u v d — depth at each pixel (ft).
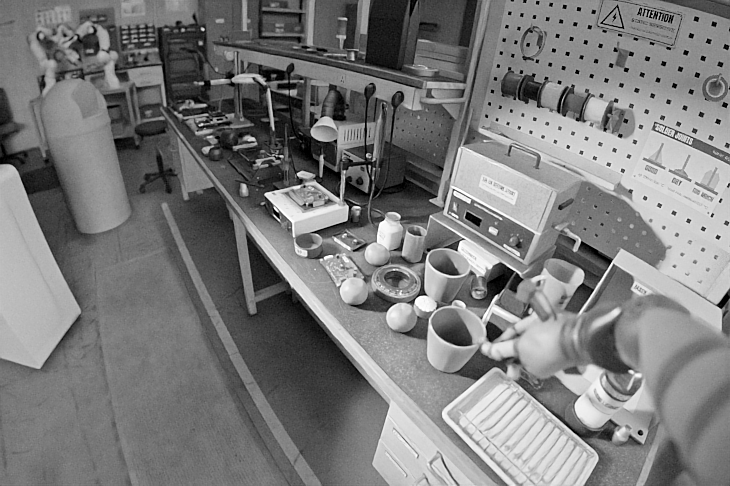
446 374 2.036
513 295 1.993
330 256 2.840
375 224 3.456
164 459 3.313
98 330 4.645
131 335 4.700
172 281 5.860
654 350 0.664
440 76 3.352
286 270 2.704
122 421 3.561
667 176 2.075
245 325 5.295
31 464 2.728
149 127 7.810
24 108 9.886
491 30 2.826
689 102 1.801
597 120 2.195
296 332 5.327
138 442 3.396
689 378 0.510
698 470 0.384
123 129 10.730
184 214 7.833
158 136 12.549
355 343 2.173
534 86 2.499
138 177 9.288
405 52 3.326
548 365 1.150
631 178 2.305
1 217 3.049
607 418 1.588
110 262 6.022
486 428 1.728
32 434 3.024
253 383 4.443
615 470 1.502
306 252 2.819
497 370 2.027
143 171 9.667
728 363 0.457
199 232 7.281
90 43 10.542
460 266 2.624
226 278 6.158
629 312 0.855
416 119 4.152
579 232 2.953
